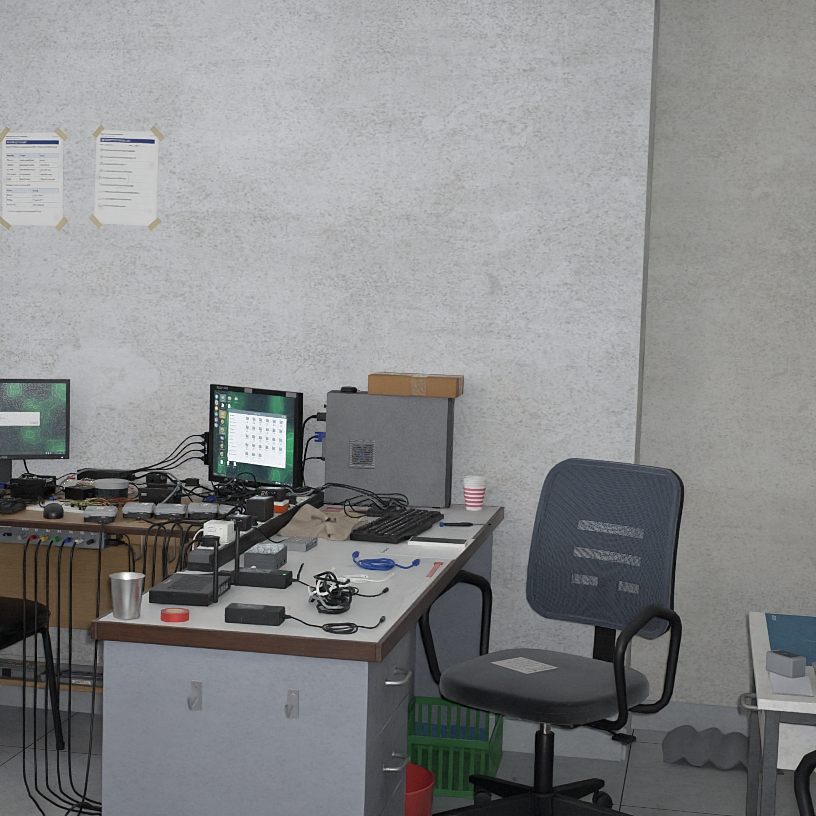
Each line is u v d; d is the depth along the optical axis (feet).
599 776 14.886
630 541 13.530
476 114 15.120
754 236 15.817
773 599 16.100
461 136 15.168
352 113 15.361
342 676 9.803
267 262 15.666
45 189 16.063
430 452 15.053
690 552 16.226
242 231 15.689
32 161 16.064
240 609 10.071
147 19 15.691
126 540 14.368
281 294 15.667
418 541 13.098
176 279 15.872
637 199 14.887
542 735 13.032
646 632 13.381
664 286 16.039
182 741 10.056
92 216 15.987
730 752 15.548
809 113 15.606
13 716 16.239
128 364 16.055
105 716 10.148
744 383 15.965
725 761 15.392
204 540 11.961
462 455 15.445
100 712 16.418
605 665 13.251
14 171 16.113
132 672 10.083
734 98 15.737
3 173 16.139
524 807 13.057
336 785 9.874
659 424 16.173
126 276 15.975
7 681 15.652
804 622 10.881
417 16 15.150
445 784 14.474
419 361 15.447
